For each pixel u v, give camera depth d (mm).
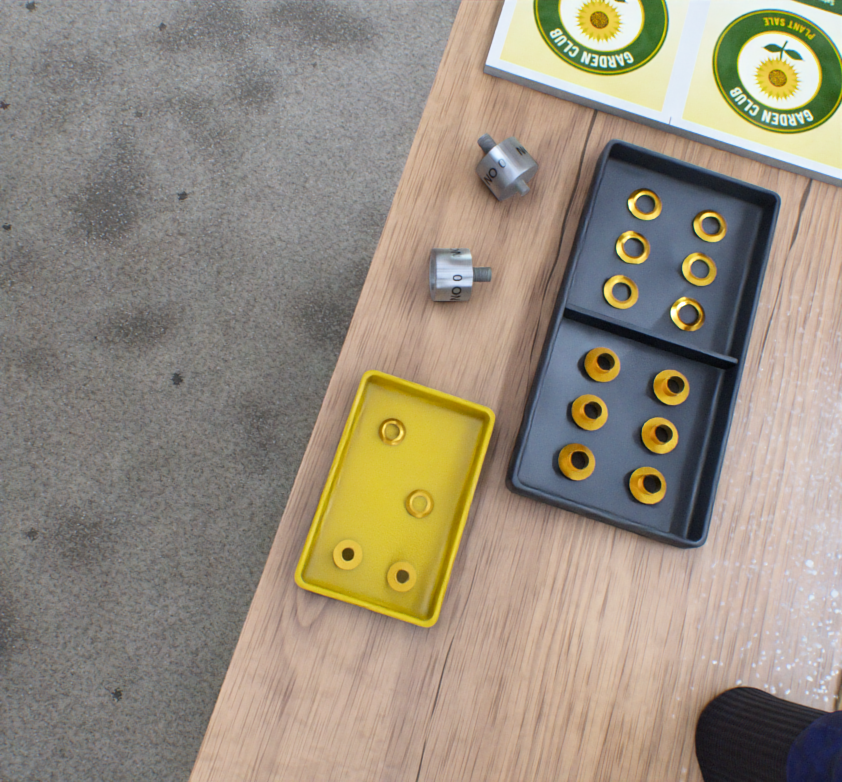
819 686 421
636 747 405
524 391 439
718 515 435
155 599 1226
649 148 480
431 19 1498
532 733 400
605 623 416
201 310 1331
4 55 1390
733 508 437
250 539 1260
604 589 420
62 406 1273
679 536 413
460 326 443
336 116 1435
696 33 492
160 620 1220
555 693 406
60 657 1195
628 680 411
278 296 1351
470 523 419
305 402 1316
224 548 1253
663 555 427
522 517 423
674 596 423
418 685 399
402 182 458
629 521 411
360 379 430
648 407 441
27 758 1162
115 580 1226
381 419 423
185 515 1257
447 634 406
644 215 464
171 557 1241
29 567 1217
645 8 491
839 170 482
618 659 413
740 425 448
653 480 432
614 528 427
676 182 473
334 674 396
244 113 1416
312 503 413
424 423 425
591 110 481
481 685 403
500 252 455
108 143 1376
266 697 391
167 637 1216
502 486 426
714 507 436
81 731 1177
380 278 444
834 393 458
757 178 483
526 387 439
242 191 1384
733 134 479
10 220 1329
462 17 485
